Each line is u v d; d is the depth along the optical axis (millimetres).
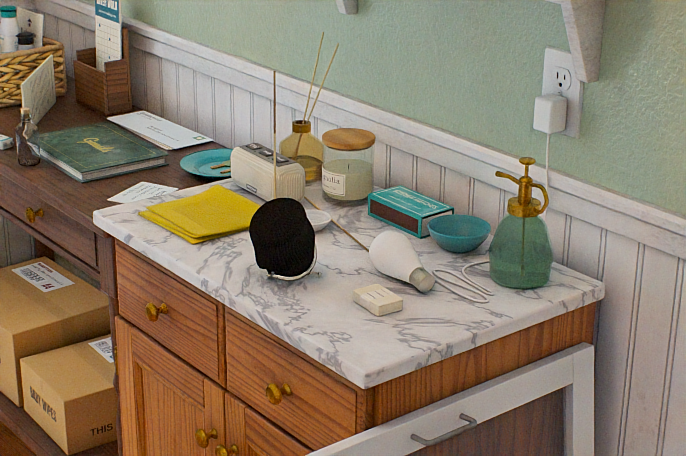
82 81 2598
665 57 1587
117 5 2520
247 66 2293
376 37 2018
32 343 2651
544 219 1785
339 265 1756
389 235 1705
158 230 1867
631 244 1698
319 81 2162
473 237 1771
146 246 1824
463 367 1600
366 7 2021
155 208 1918
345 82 2106
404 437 1537
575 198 1744
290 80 2202
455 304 1644
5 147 2358
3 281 2857
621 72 1647
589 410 1750
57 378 2548
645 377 1731
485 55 1835
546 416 1741
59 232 2221
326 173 1963
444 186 1969
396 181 2059
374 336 1557
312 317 1604
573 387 1719
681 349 1671
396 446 1531
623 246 1710
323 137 1955
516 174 1821
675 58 1575
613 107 1670
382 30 2002
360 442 1493
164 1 2502
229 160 2290
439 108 1938
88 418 2507
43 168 2264
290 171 1935
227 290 1678
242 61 2309
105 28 2575
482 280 1715
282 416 1668
